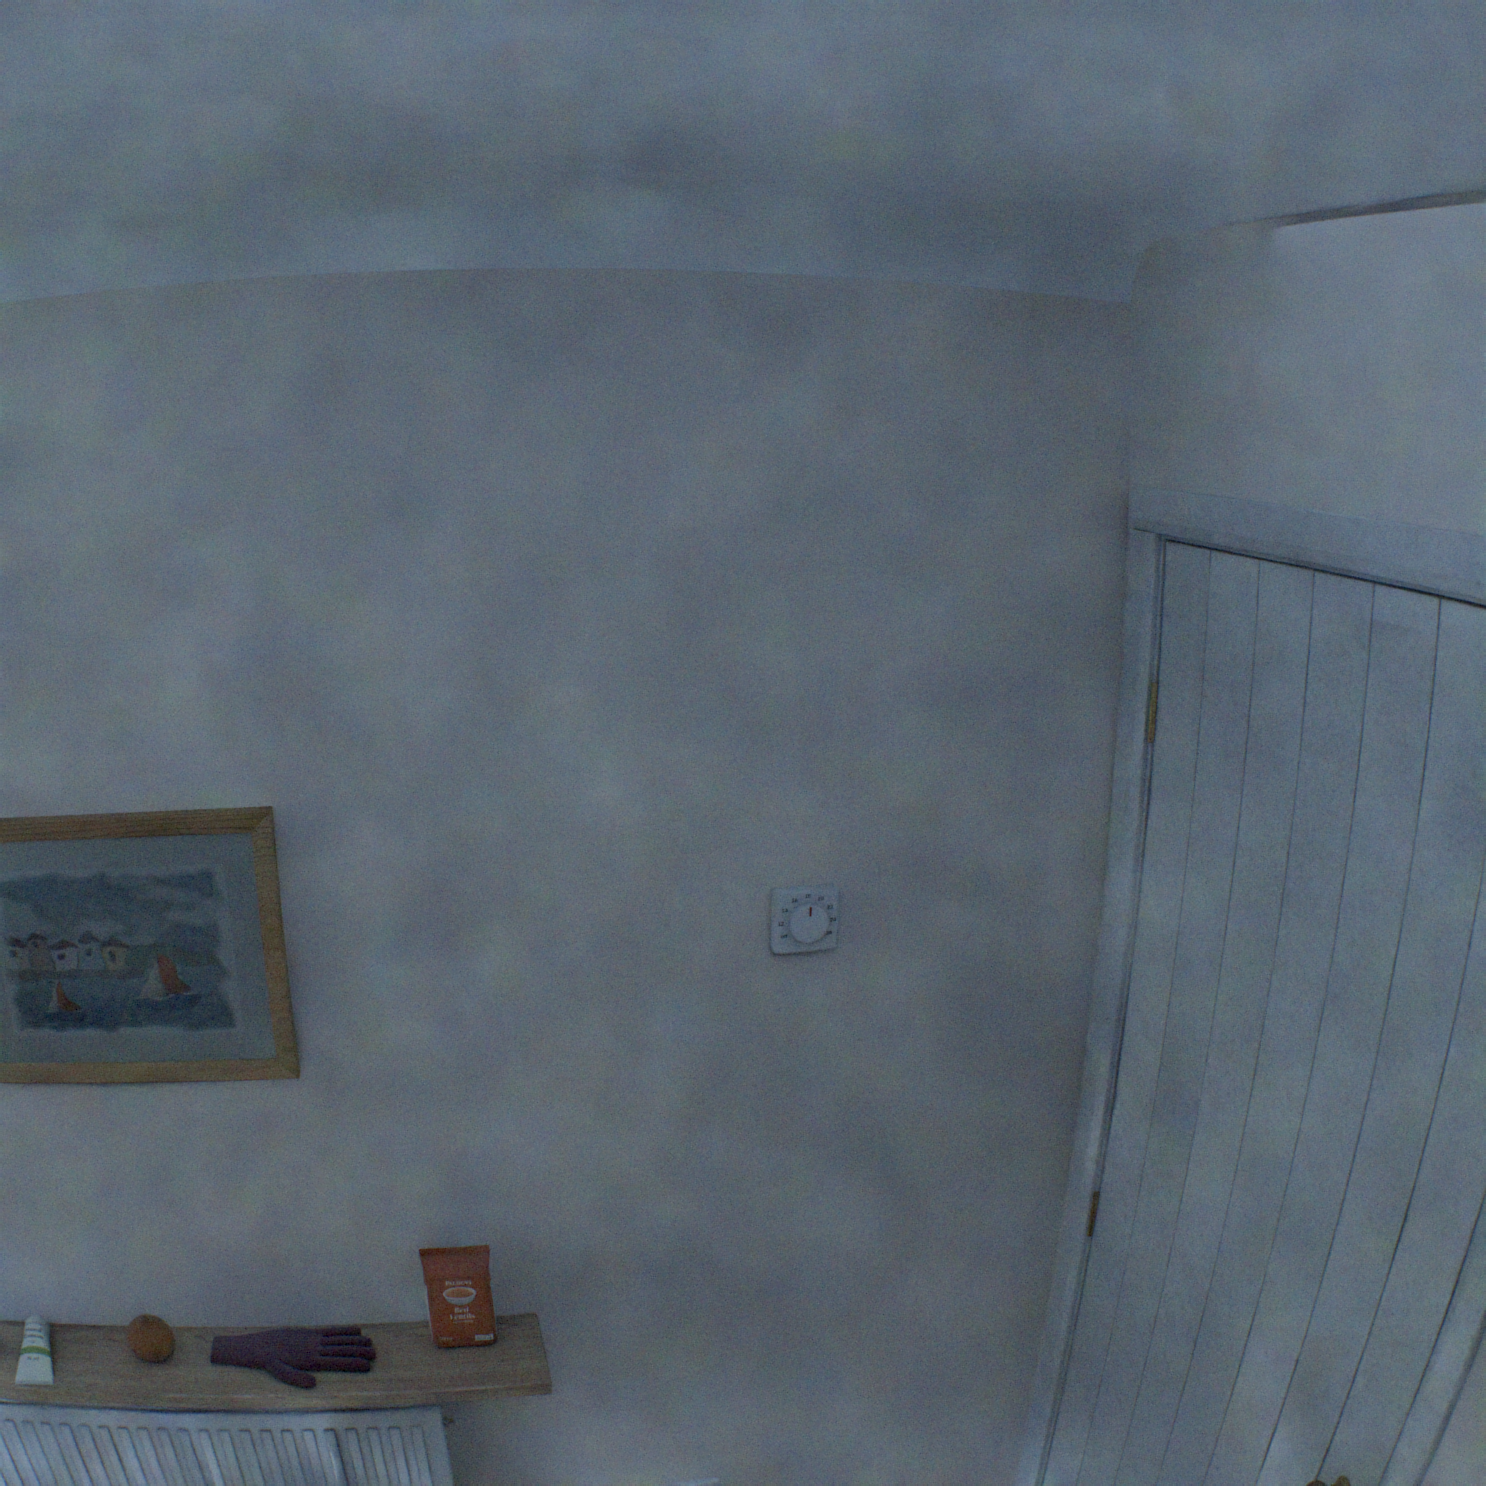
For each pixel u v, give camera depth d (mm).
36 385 1396
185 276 1412
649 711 1673
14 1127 1587
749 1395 1962
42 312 1377
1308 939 1413
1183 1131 1676
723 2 753
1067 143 1114
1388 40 668
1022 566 1747
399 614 1572
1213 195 1278
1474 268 1053
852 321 1619
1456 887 1166
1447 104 776
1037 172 1262
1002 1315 2044
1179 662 1669
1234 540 1503
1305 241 1309
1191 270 1544
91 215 1301
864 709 1740
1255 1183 1504
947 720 1771
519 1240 1800
